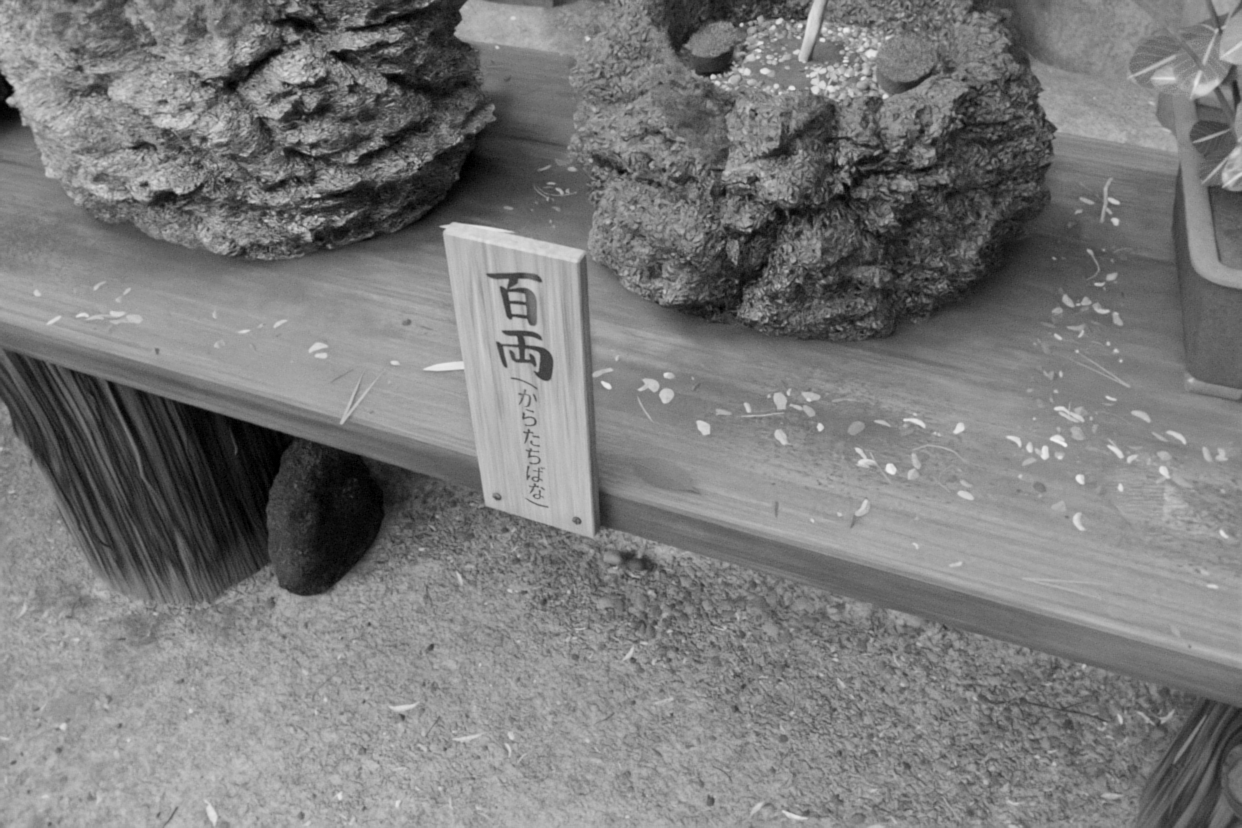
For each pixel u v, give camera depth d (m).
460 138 0.946
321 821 1.294
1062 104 1.670
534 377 0.676
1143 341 0.841
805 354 0.841
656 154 0.784
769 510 0.724
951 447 0.762
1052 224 0.964
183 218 0.928
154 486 1.379
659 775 1.327
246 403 0.844
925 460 0.752
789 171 0.735
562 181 1.041
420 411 0.806
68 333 0.891
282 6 0.850
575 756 1.350
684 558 1.578
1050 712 1.380
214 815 1.299
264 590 1.557
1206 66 0.694
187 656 1.475
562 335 0.643
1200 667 0.635
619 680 1.431
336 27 0.869
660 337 0.862
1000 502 0.722
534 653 1.465
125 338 0.883
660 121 0.780
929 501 0.725
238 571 1.539
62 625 1.519
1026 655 1.437
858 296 0.812
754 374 0.825
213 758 1.359
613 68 0.846
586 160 0.894
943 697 1.397
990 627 0.683
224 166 0.892
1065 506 0.717
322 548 1.498
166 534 1.440
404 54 0.884
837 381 0.817
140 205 0.965
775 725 1.374
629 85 0.824
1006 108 0.768
